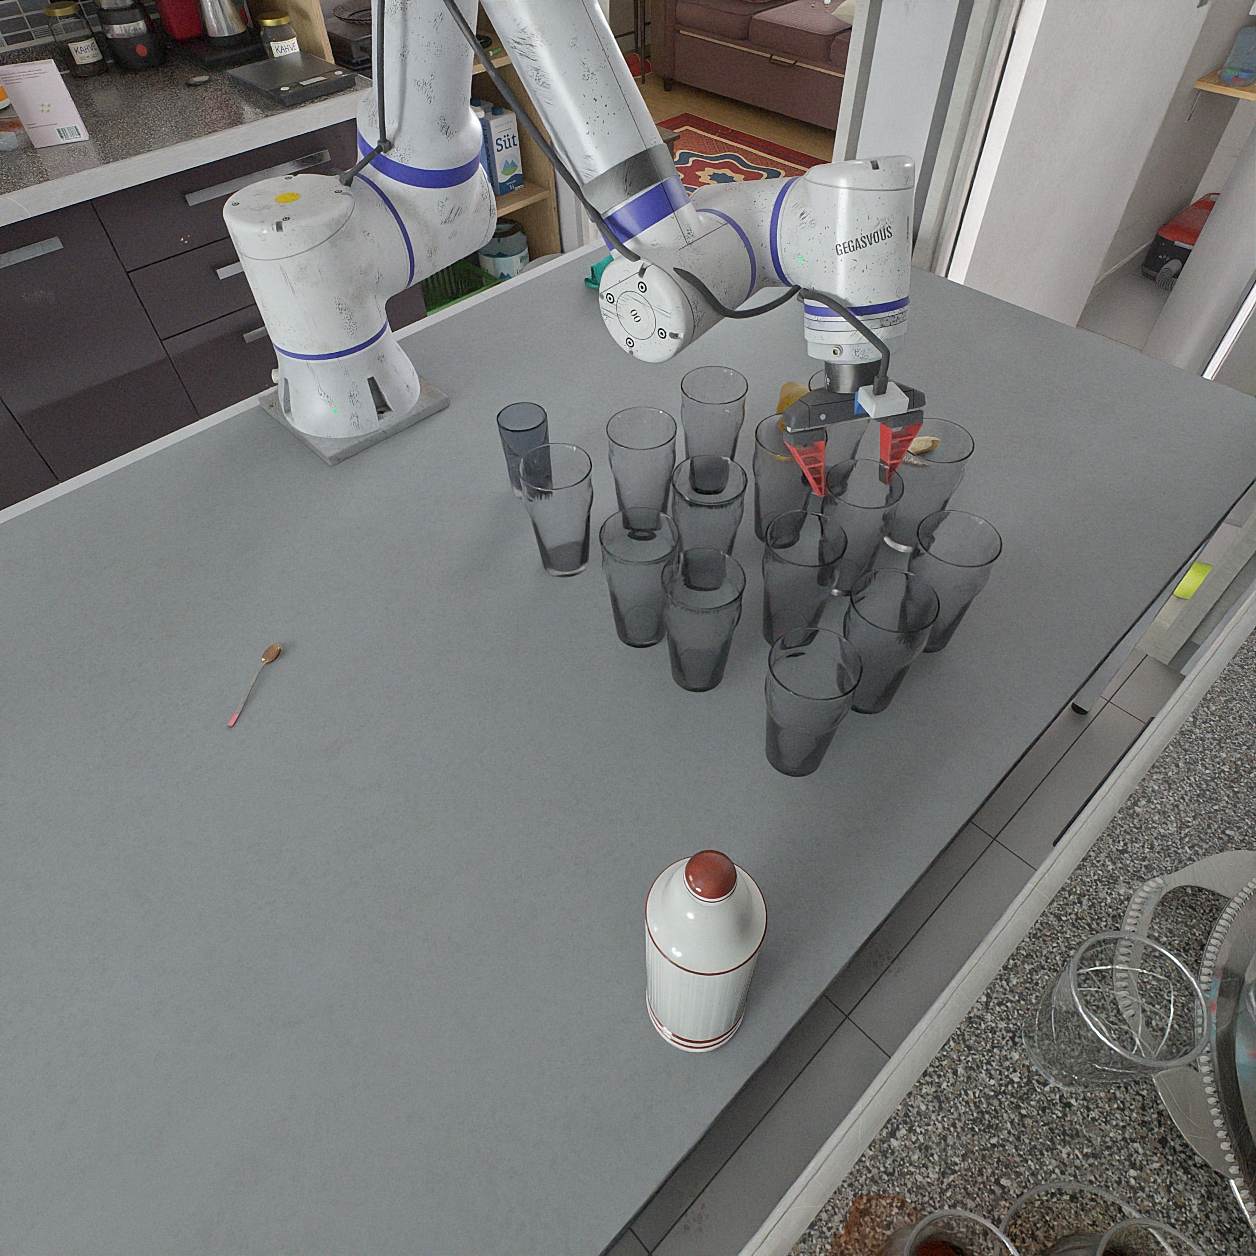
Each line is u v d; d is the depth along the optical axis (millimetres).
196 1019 683
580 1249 579
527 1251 579
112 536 1068
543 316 1400
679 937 515
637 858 766
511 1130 626
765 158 3620
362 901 745
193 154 1493
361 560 1029
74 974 709
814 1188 454
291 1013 684
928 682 888
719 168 3561
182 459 1168
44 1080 656
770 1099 1274
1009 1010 511
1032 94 1537
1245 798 601
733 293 781
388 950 716
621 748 843
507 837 782
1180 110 2414
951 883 1490
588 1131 625
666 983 558
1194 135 2617
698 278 730
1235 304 1731
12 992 700
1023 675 891
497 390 1261
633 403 1231
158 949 721
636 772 825
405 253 1093
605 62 686
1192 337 1826
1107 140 1852
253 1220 594
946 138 1537
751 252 784
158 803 814
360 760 841
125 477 1145
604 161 710
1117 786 609
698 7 3783
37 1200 605
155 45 1738
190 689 904
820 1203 450
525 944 717
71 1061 665
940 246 1694
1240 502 1993
